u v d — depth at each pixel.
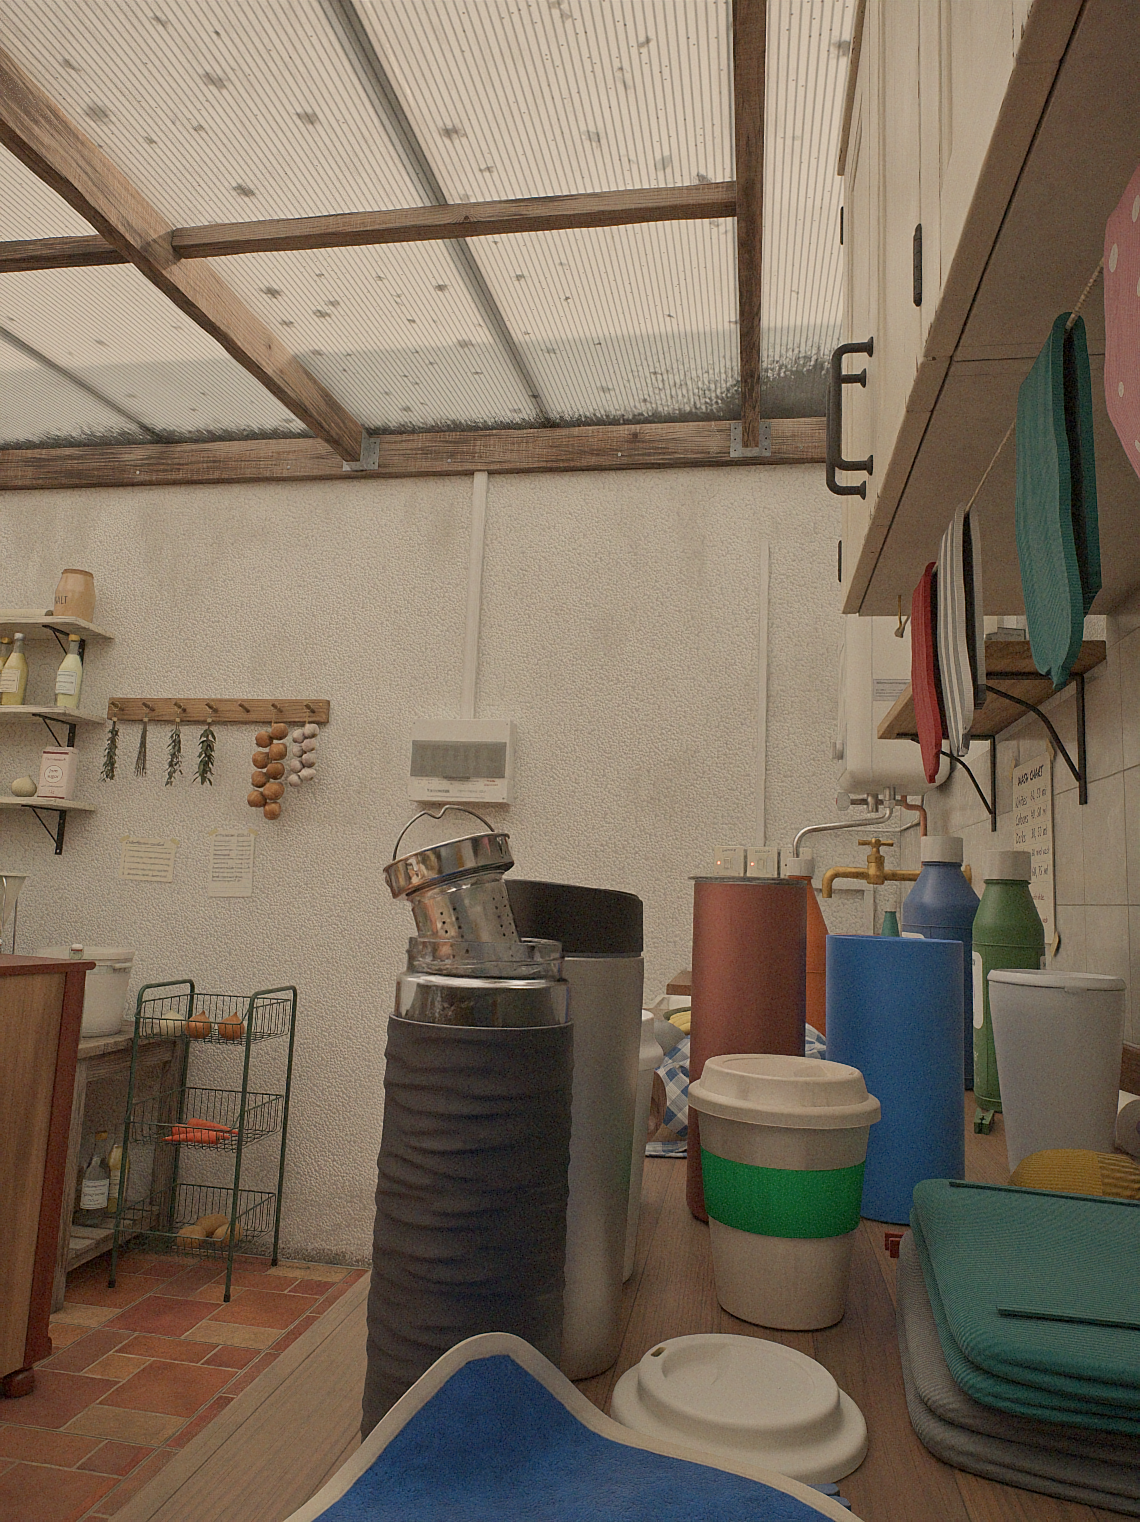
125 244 2.066
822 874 2.933
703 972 0.646
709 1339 0.422
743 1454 0.352
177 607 3.429
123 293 2.495
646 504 3.189
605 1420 0.353
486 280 2.384
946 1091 0.654
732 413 3.085
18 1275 2.174
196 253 2.220
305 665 3.315
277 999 3.108
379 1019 3.102
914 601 1.029
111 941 3.296
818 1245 0.473
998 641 1.274
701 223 2.135
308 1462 0.349
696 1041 0.646
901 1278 0.494
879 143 0.970
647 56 1.681
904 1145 0.645
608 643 3.146
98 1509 1.805
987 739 1.852
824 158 1.919
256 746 3.305
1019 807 1.605
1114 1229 0.471
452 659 3.229
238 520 3.436
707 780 3.031
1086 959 1.284
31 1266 2.204
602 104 1.795
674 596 3.130
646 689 3.103
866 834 2.928
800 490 3.108
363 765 3.230
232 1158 3.121
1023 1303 0.380
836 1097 0.479
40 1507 1.803
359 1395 0.397
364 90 1.779
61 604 3.307
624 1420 0.375
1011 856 1.066
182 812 3.318
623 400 3.022
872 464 0.960
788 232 2.157
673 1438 0.362
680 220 2.127
